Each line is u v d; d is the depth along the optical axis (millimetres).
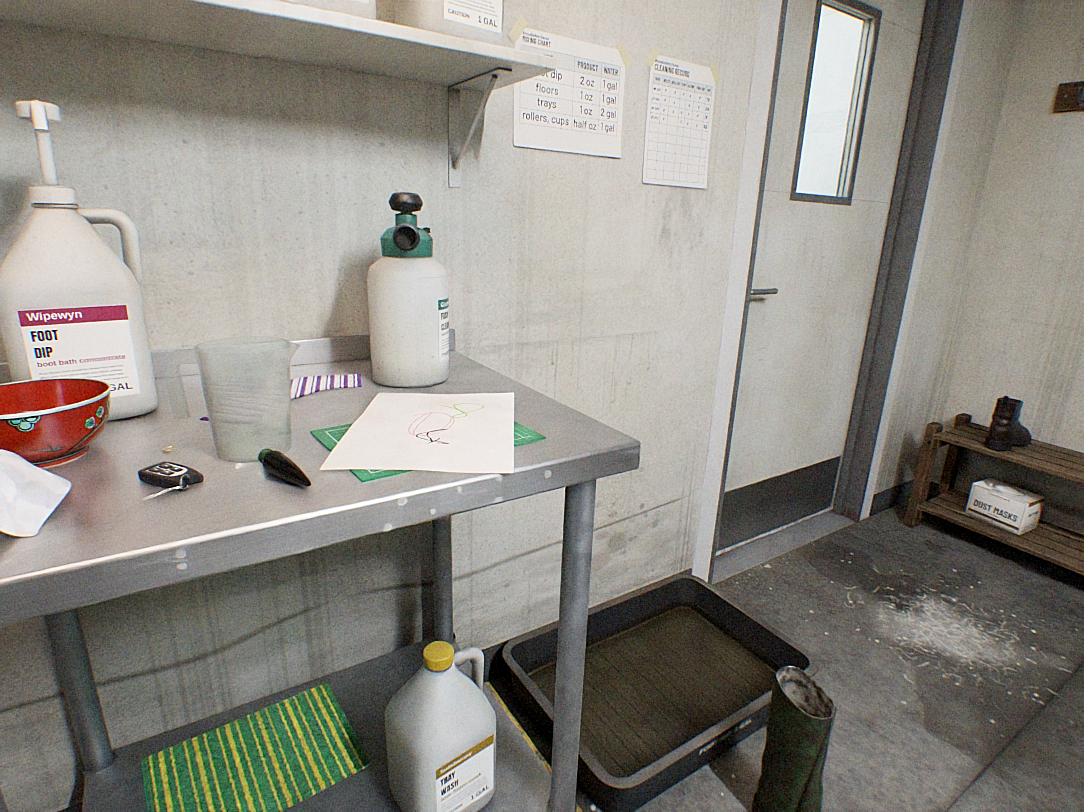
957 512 2367
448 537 1271
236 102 932
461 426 782
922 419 2585
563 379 1437
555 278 1348
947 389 2566
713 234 1586
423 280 908
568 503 796
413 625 1386
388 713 934
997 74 2183
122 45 837
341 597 1264
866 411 2379
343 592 1264
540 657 1568
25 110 668
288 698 1173
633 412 1597
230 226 973
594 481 788
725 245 1622
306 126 995
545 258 1320
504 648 1496
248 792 972
